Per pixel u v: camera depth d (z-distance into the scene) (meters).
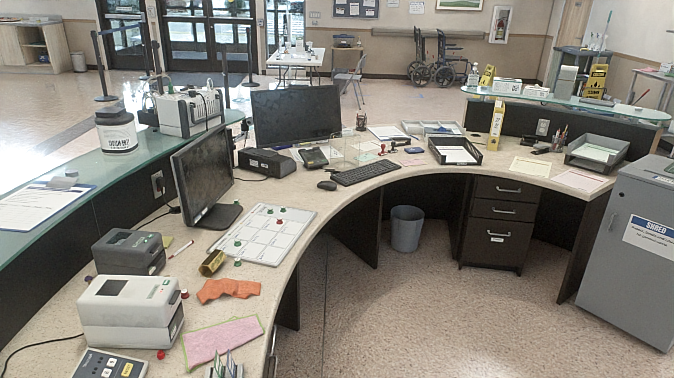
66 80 7.799
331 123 2.574
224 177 1.992
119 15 8.347
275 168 2.312
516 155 2.783
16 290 1.268
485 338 2.361
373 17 8.325
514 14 8.305
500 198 2.652
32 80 7.713
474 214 2.724
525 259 3.066
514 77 8.812
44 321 1.324
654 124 5.254
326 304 2.571
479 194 2.663
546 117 2.989
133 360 1.157
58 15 8.324
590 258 2.453
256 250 1.692
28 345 1.230
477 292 2.716
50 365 1.175
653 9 5.606
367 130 3.163
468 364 2.194
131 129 1.745
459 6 8.238
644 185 2.150
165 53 8.669
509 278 2.858
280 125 2.429
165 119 1.947
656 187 2.112
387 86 8.189
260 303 1.428
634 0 5.971
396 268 2.920
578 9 7.387
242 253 1.670
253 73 8.907
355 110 6.555
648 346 2.345
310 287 2.709
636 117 2.565
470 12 8.293
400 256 3.051
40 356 1.202
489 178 2.610
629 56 6.031
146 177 1.880
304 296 2.630
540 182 2.441
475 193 2.665
